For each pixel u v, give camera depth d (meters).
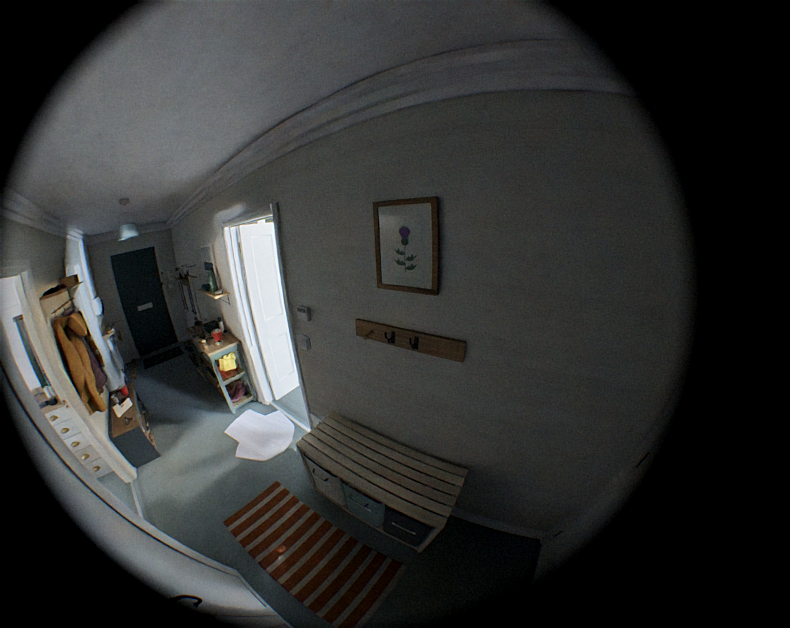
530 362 0.622
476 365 0.764
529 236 0.550
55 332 0.809
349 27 0.352
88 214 1.322
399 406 1.068
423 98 0.591
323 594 0.537
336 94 0.702
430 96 0.574
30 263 0.594
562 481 0.526
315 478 1.221
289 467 1.540
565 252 0.484
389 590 0.542
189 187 1.726
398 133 0.714
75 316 0.994
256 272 2.082
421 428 1.011
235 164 1.328
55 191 0.614
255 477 1.411
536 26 0.195
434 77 0.514
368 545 0.872
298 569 0.699
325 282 1.164
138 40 0.188
